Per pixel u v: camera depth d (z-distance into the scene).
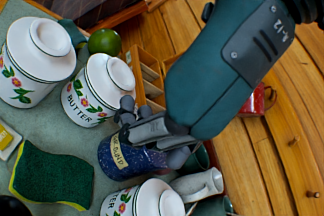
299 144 0.415
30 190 0.189
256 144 0.499
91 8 0.776
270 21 0.083
